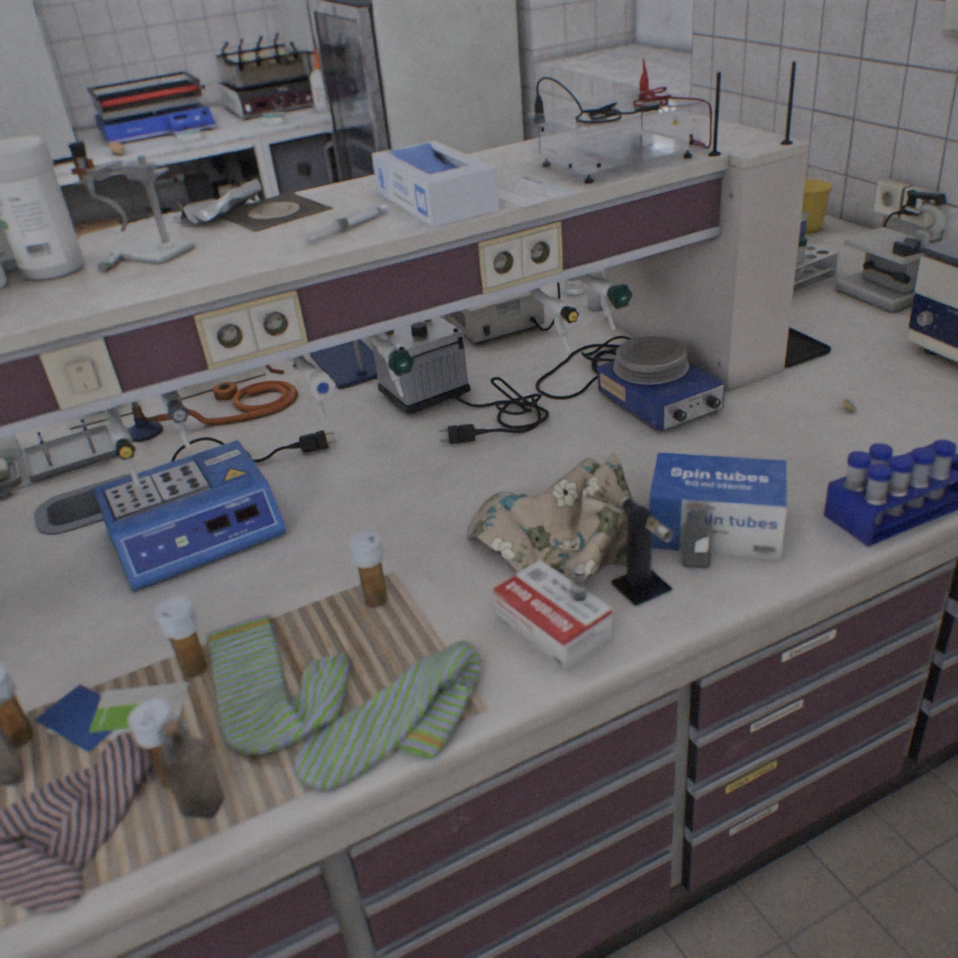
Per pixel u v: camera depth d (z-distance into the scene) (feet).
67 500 5.696
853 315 6.827
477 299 5.065
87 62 14.634
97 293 4.364
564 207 5.002
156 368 4.457
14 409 4.250
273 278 4.454
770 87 8.841
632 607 4.407
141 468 5.924
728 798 5.181
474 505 5.238
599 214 5.185
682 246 6.004
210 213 5.063
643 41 12.924
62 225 4.528
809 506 4.947
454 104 12.259
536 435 5.823
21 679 4.387
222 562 5.008
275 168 14.315
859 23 7.709
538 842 4.529
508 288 5.123
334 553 4.981
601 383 6.098
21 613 4.803
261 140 13.802
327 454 5.862
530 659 4.179
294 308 4.607
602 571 4.649
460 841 4.236
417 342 5.992
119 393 4.415
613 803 4.671
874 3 7.517
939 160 7.448
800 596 4.410
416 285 4.873
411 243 4.693
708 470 4.732
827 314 6.883
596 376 6.259
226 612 4.655
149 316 4.276
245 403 6.554
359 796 3.665
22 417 4.283
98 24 14.458
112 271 4.608
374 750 3.786
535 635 4.180
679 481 4.674
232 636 4.452
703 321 6.052
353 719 3.917
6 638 4.647
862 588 4.656
